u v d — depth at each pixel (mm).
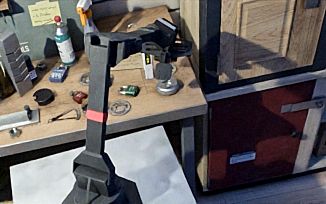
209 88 1606
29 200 1211
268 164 2004
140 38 974
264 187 2185
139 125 1398
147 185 1183
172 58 1344
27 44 1582
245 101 1688
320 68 1608
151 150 1257
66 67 1563
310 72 1617
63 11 1507
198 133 1922
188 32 1765
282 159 1991
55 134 1382
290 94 1693
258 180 2171
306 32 1480
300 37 1492
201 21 1454
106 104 975
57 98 1486
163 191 1163
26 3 1467
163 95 1418
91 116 986
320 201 2091
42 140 1388
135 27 1675
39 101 1454
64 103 1465
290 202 2111
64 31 1485
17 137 1395
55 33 1490
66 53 1542
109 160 1031
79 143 2202
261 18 1410
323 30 1484
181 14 1775
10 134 1386
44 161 1293
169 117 1390
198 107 1375
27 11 1488
